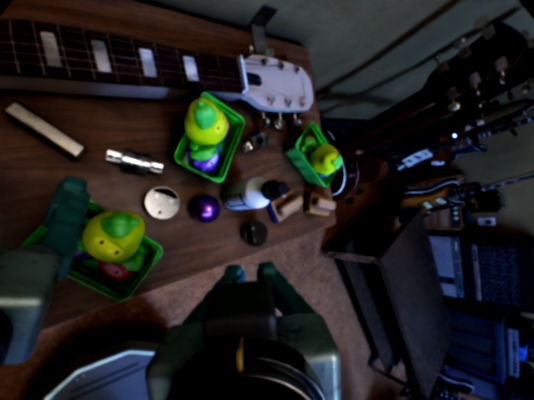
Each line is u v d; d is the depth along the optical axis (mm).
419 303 1572
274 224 465
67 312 283
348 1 433
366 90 933
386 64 729
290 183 490
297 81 448
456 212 2002
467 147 1898
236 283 130
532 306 1759
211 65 336
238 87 362
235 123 380
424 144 1496
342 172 936
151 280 337
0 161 254
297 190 501
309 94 468
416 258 1557
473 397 1911
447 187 1675
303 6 425
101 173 305
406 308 1466
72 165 288
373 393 2019
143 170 311
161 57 298
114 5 317
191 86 320
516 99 1707
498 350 1883
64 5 286
